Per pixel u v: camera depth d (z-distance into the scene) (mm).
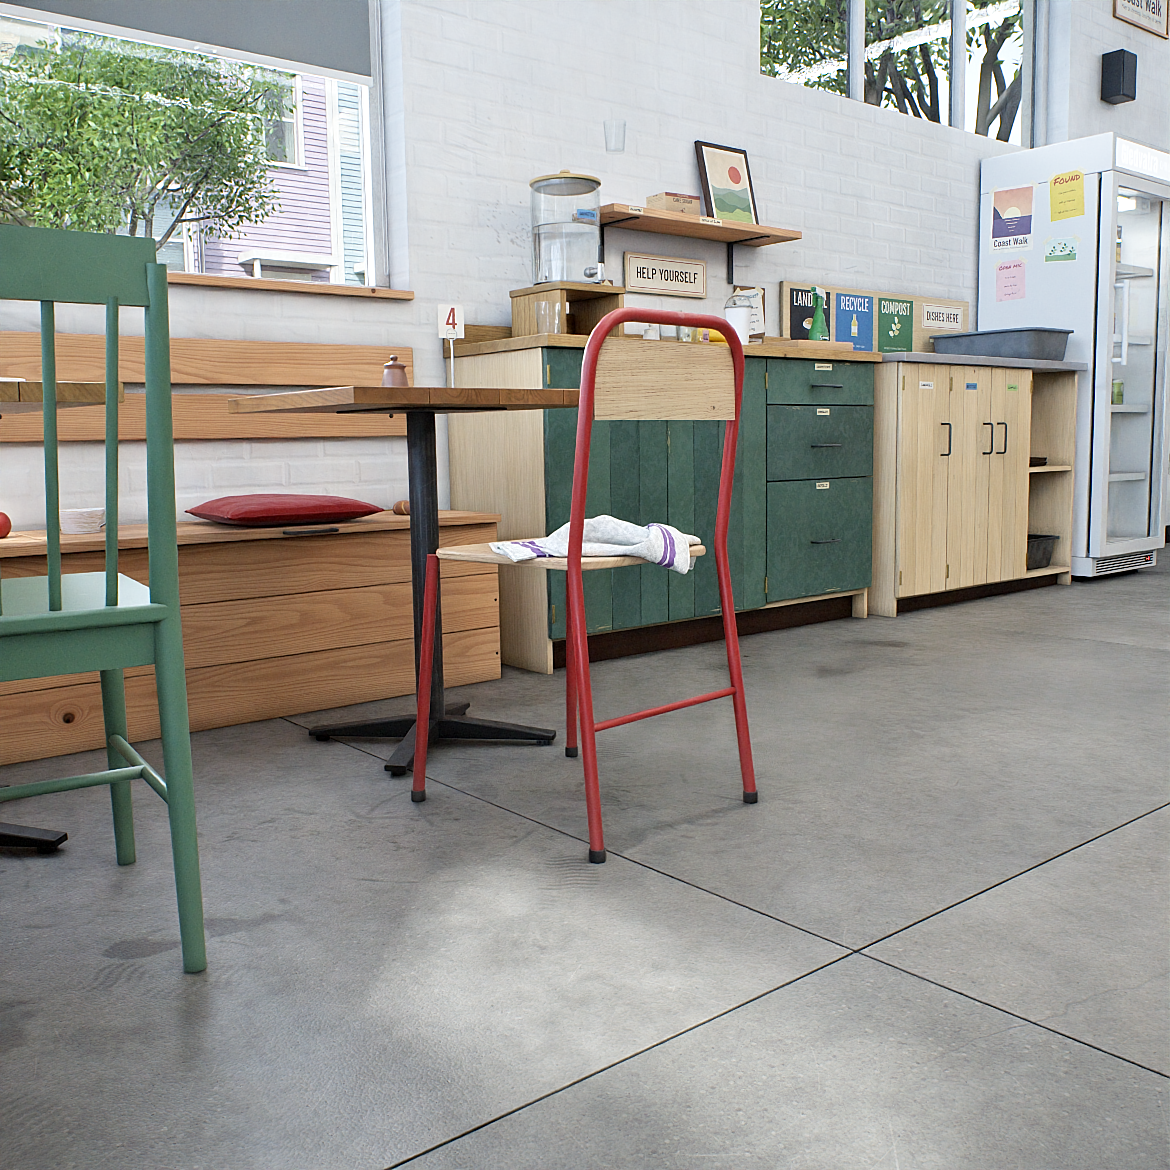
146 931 1533
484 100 3441
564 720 2652
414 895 1642
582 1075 1168
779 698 2837
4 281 1212
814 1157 1028
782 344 3803
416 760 2061
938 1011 1285
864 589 4041
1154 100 6058
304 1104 1124
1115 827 1870
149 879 1718
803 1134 1062
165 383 1334
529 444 3144
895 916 1541
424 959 1438
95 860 1800
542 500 3121
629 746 2419
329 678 2801
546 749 2407
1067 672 3081
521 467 3182
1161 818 1909
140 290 1301
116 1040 1251
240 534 2602
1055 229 4833
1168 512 6547
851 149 4527
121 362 2815
